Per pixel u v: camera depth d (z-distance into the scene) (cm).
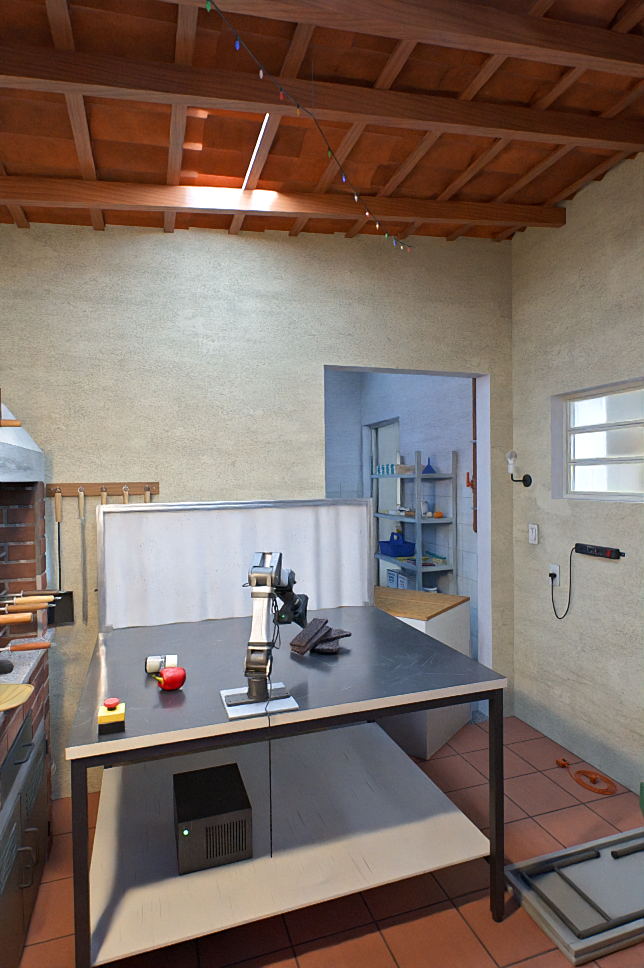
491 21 157.5
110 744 146.5
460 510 408.9
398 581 466.3
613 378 273.3
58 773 267.0
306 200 254.0
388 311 320.0
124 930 160.7
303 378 304.0
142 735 149.4
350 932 186.5
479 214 284.1
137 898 173.0
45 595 208.3
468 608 345.0
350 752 262.9
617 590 273.4
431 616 302.3
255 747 269.0
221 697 173.4
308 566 288.2
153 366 278.4
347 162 244.0
